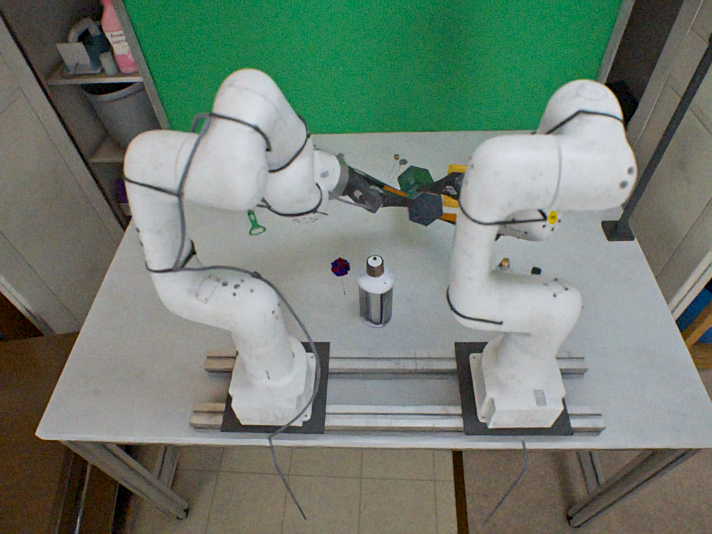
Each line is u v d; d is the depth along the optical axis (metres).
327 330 0.982
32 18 1.606
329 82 1.293
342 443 0.841
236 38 1.207
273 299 0.653
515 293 0.616
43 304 1.530
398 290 1.039
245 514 1.435
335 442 0.838
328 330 0.982
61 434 0.865
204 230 1.185
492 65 1.241
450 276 0.625
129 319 1.023
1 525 1.028
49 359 1.297
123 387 0.921
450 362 0.877
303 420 0.812
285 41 1.209
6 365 1.290
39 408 1.205
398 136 1.396
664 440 0.806
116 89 1.946
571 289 0.617
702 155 1.137
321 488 1.473
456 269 0.595
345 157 1.344
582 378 0.887
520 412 0.740
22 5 1.558
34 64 1.631
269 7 1.146
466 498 1.434
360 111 1.360
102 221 1.807
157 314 1.028
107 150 1.984
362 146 1.373
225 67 1.268
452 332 0.965
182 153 0.520
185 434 0.855
